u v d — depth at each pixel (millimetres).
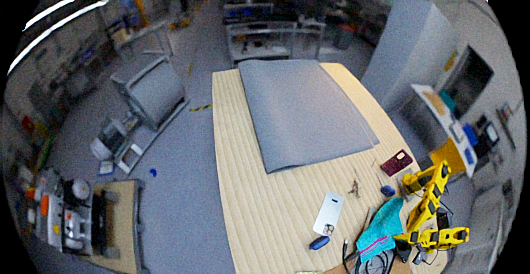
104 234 653
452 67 1573
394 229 372
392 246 323
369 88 1841
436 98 1191
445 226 151
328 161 578
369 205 470
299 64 983
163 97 1417
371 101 805
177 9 3884
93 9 3337
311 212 470
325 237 383
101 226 666
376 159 581
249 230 437
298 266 369
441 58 1050
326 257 380
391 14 1006
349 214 458
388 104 1768
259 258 386
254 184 525
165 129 1710
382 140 640
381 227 371
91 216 627
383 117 733
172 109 1849
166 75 1378
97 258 610
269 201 492
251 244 411
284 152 557
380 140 640
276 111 676
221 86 826
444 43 813
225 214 463
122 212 969
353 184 522
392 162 489
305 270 359
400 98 1709
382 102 1686
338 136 645
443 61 1100
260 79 790
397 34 1074
